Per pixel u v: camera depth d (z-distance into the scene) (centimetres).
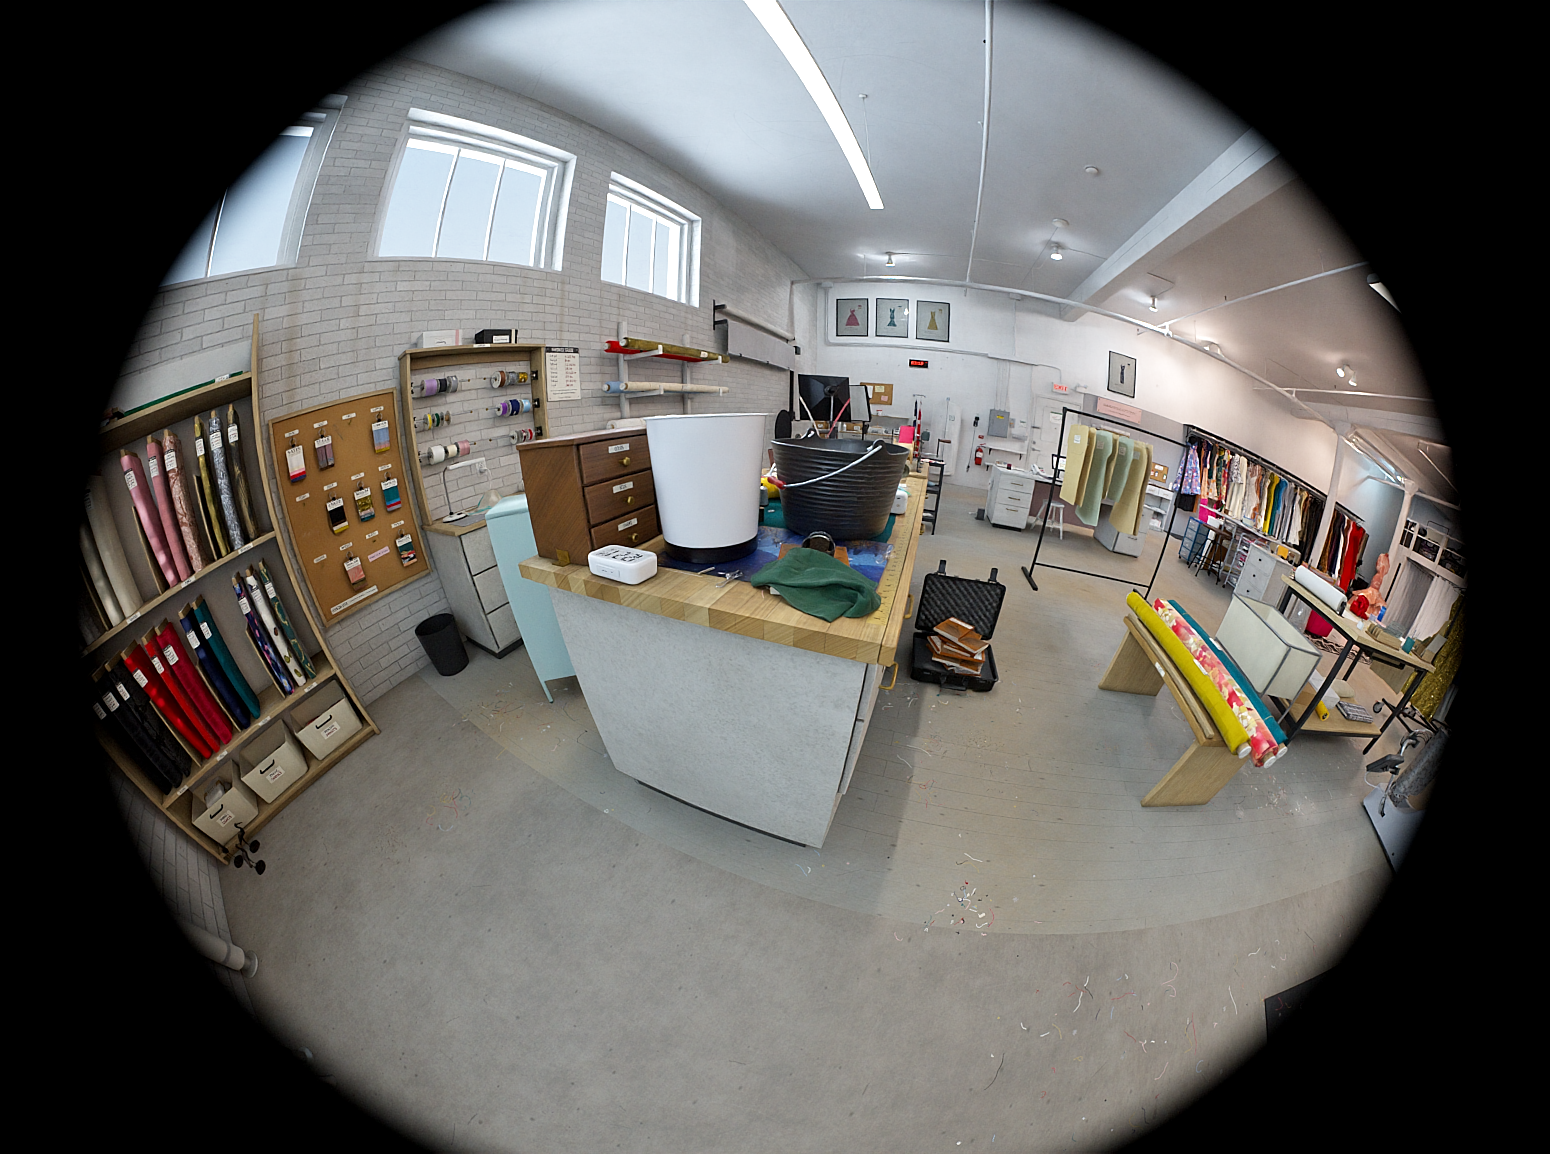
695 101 96.9
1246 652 98.1
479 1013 33.3
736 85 81.5
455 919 59.0
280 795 57.2
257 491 61.2
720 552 74.5
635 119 108.4
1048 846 89.8
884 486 80.6
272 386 51.4
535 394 198.5
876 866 94.7
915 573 293.2
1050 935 60.1
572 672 154.4
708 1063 36.8
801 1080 32.5
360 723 109.9
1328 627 136.9
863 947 70.2
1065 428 550.2
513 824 98.3
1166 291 217.5
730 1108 23.7
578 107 76.4
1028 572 293.7
